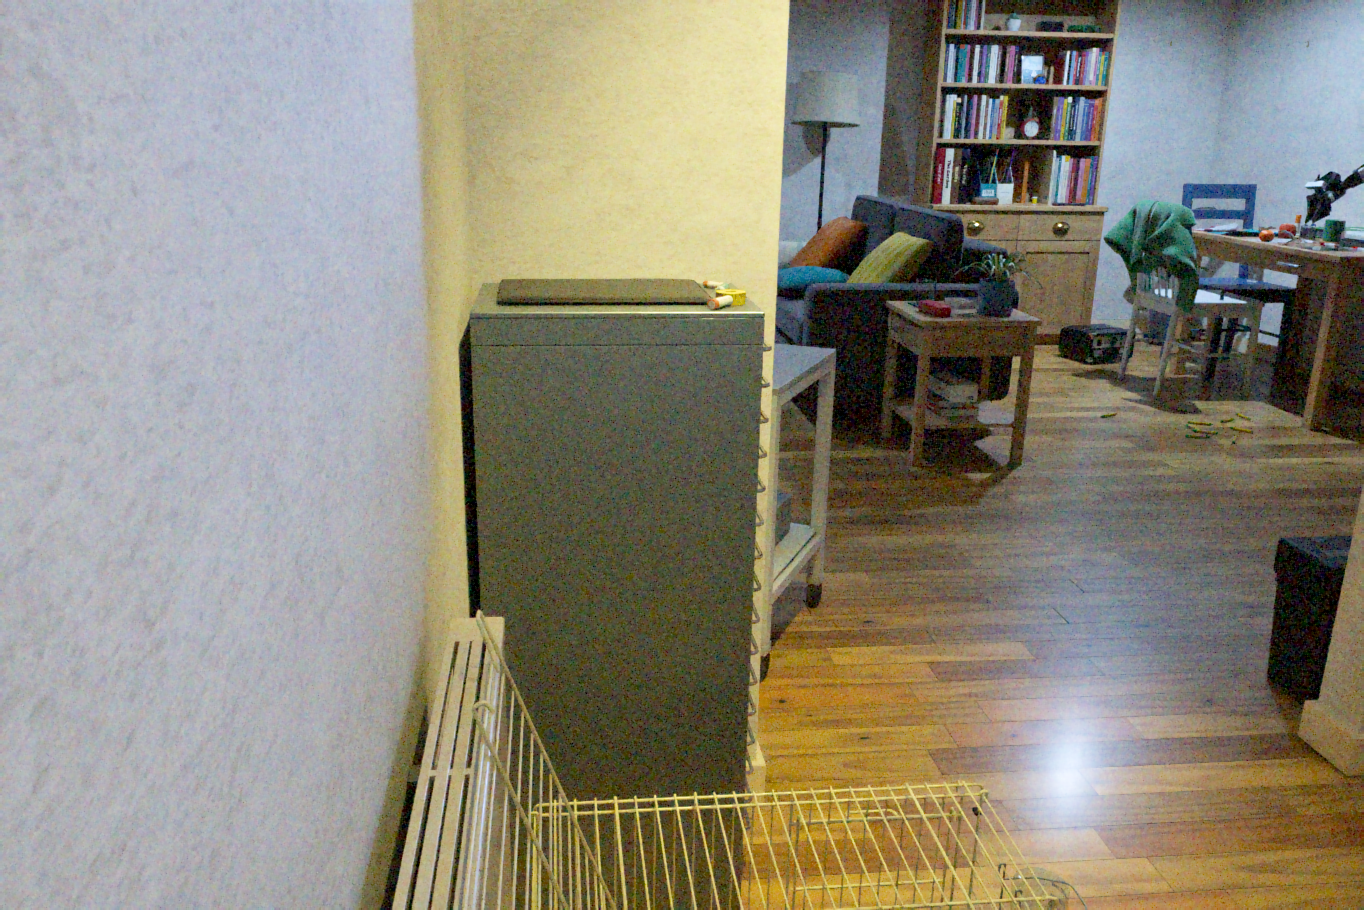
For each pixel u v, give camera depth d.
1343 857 1.926
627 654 1.611
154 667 0.351
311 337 0.584
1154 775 2.161
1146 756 2.227
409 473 0.963
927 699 2.433
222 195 0.430
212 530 0.412
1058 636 2.748
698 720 1.655
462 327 1.536
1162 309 5.266
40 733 0.273
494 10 1.612
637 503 1.544
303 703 0.554
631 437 1.516
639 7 1.631
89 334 0.306
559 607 1.578
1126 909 1.788
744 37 1.659
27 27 0.272
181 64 0.385
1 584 0.255
